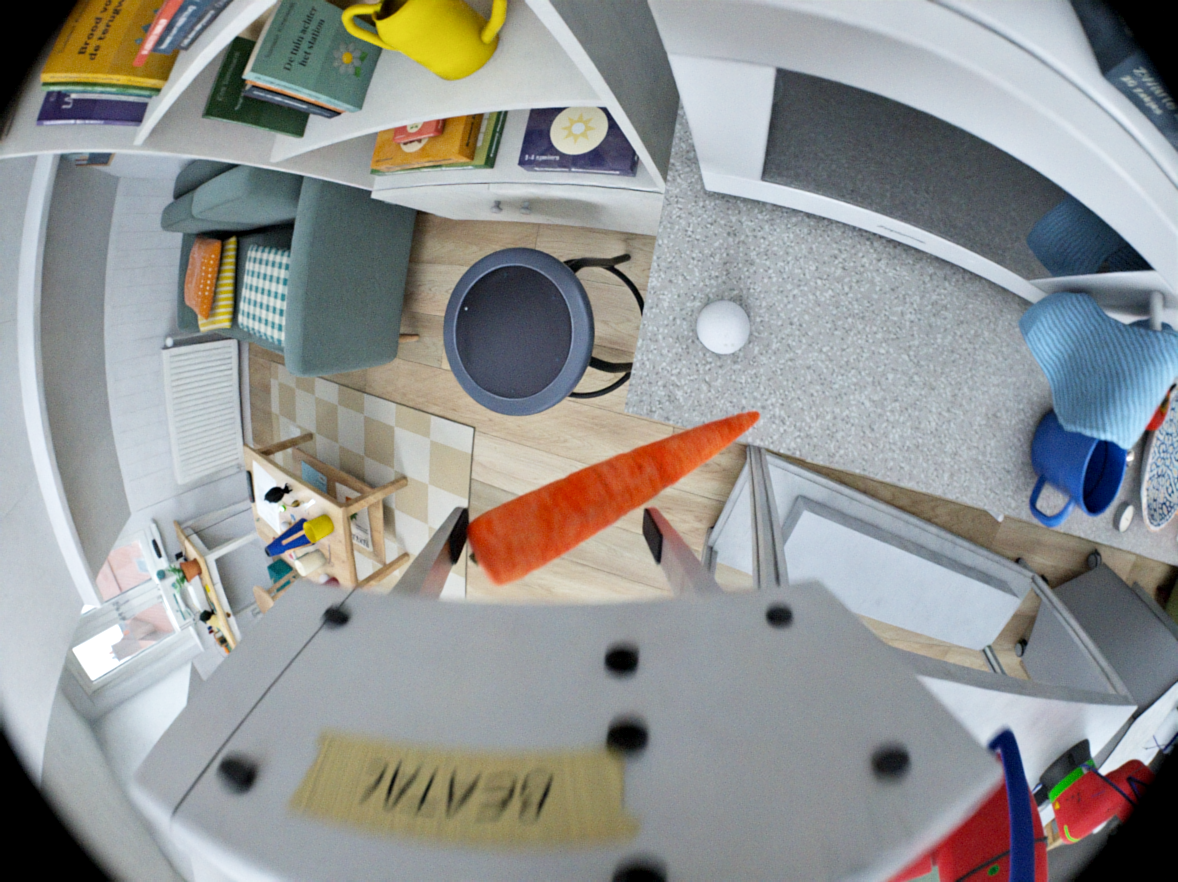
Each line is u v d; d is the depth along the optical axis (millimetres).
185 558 1537
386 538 1832
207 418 1723
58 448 646
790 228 305
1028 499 262
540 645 71
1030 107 51
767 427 348
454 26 331
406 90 466
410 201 998
